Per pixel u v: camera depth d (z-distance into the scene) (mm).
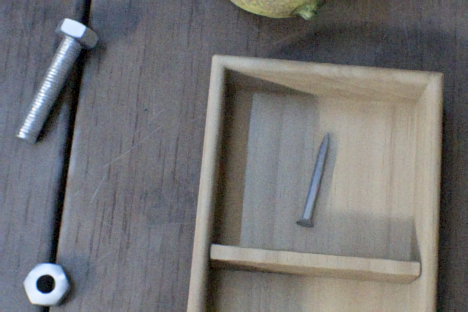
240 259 385
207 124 398
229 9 448
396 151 424
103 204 424
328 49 443
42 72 440
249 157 423
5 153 430
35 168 428
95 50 442
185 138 432
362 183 421
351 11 448
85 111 435
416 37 445
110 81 439
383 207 418
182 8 448
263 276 410
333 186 420
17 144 431
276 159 423
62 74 428
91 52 442
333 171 422
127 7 448
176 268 416
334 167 422
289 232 415
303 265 384
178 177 427
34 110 424
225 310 406
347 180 421
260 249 386
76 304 412
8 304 412
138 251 418
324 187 420
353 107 430
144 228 421
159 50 443
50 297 405
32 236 420
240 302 407
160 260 417
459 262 418
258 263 387
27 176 427
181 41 444
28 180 426
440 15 448
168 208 423
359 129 427
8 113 434
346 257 385
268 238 414
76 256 418
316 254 385
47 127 433
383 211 417
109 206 423
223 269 410
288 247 413
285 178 421
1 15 447
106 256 418
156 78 439
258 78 414
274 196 419
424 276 382
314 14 412
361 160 423
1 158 429
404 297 408
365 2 449
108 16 447
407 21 447
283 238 414
